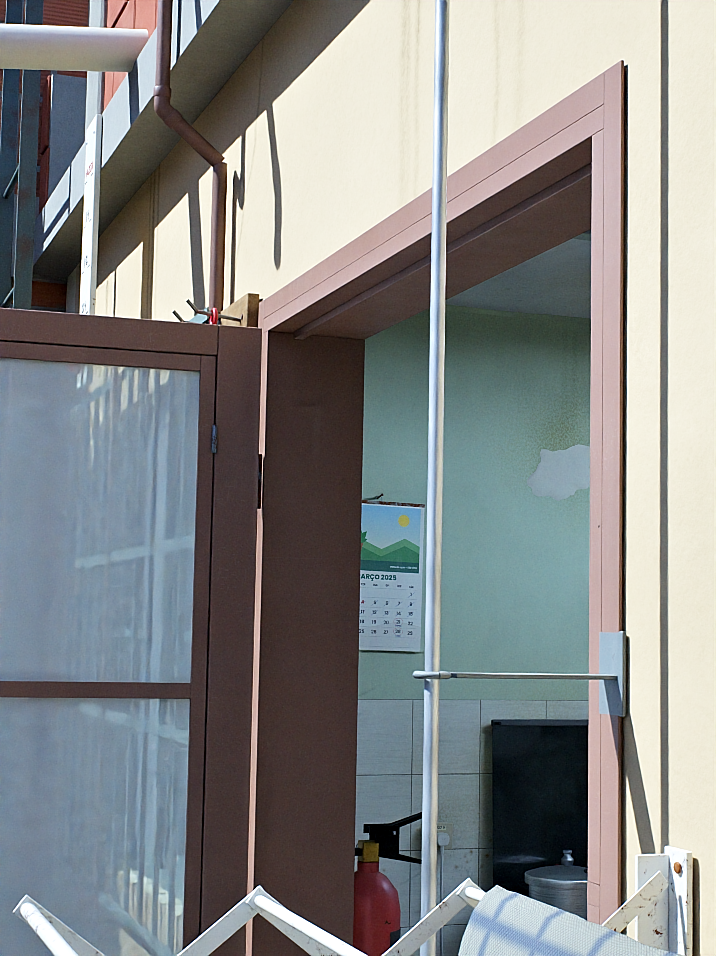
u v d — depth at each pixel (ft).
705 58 4.036
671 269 4.137
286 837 7.427
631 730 4.207
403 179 6.023
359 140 6.549
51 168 13.276
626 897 4.190
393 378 14.088
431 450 4.150
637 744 4.175
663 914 3.926
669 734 4.030
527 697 14.274
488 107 5.295
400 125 6.088
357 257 6.428
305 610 7.554
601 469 4.396
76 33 9.351
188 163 9.472
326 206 6.924
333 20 6.969
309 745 7.504
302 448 7.618
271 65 7.859
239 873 7.208
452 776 13.931
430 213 5.703
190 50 8.226
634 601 4.225
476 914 3.523
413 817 8.108
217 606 7.286
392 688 13.840
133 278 10.876
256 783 7.399
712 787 3.836
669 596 4.063
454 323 14.344
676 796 3.986
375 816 13.651
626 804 4.213
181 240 9.532
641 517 4.214
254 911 3.533
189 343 7.357
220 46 8.161
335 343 7.723
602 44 4.559
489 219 5.493
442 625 14.052
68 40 9.318
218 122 8.815
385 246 6.125
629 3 4.422
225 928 3.507
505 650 14.237
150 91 8.994
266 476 7.543
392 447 14.030
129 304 10.964
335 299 6.861
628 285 4.345
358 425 7.728
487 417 14.378
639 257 4.297
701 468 3.952
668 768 4.027
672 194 4.153
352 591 7.644
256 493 7.387
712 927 3.805
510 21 5.163
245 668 7.299
